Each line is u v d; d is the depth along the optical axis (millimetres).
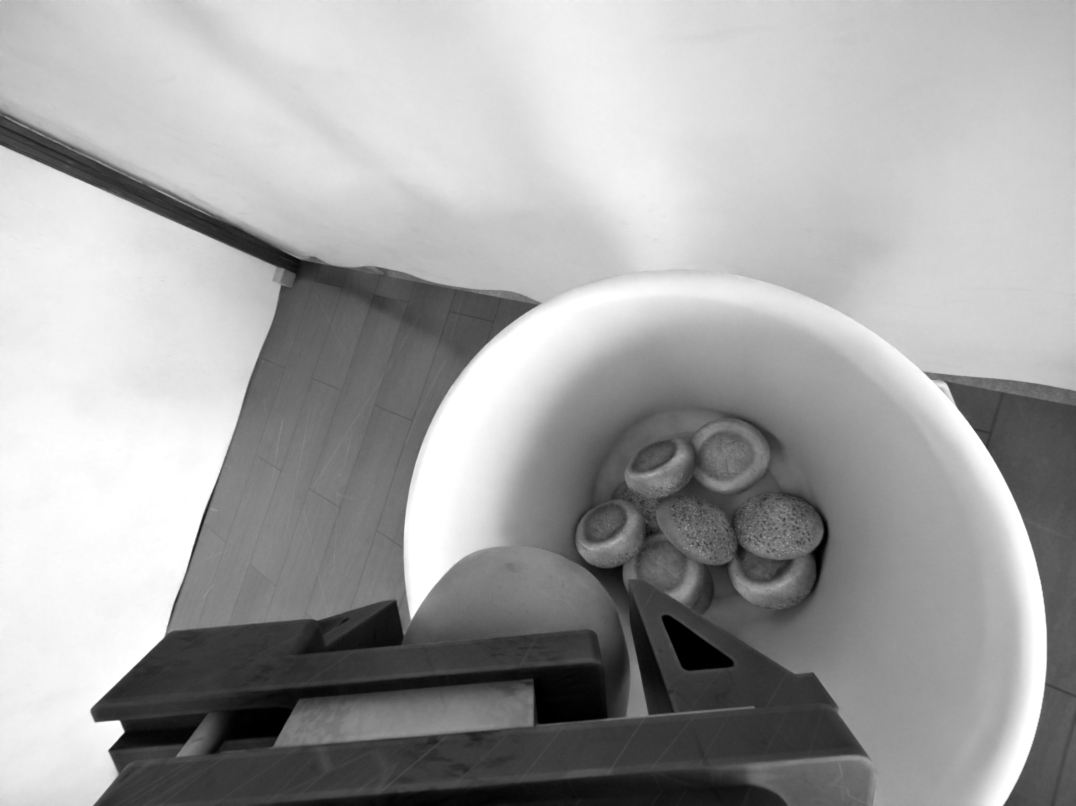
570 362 311
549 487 413
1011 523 155
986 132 146
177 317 752
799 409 292
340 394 749
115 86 349
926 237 206
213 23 227
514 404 319
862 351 184
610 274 401
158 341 741
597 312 257
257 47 233
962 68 130
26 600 685
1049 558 336
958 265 220
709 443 424
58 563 708
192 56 276
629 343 299
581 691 73
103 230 648
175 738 76
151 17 250
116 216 659
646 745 58
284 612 722
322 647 88
